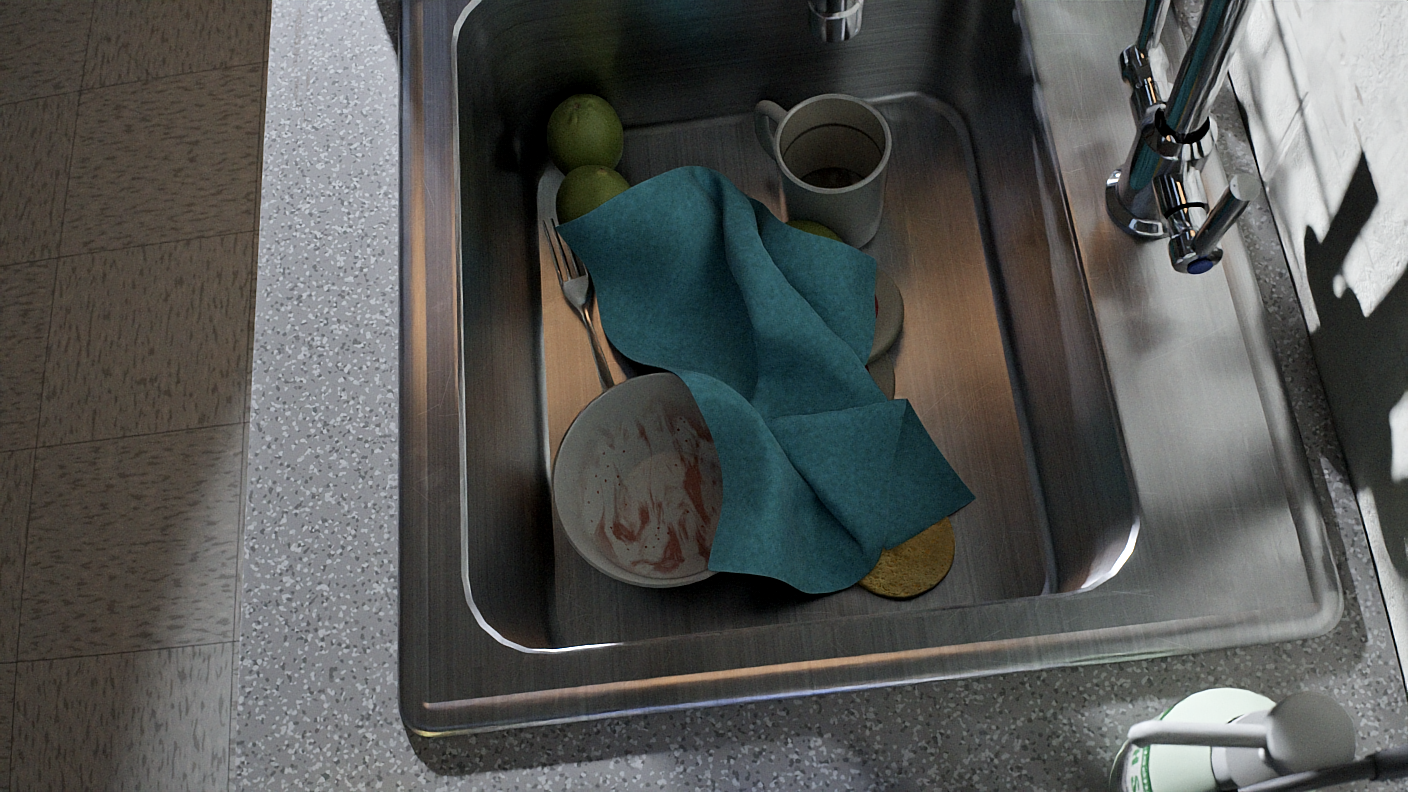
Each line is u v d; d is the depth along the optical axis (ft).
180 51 6.752
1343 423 2.335
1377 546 2.245
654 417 2.983
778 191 3.145
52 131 6.628
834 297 2.968
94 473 5.848
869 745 2.214
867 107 3.004
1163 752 1.850
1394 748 1.501
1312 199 2.353
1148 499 2.330
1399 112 1.980
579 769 2.239
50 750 5.365
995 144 3.061
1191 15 2.735
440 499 2.446
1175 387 2.408
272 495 2.487
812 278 2.956
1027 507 2.925
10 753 5.372
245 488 5.756
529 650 2.327
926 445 2.982
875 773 2.195
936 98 3.353
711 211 3.121
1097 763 2.170
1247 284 2.470
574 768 2.241
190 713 5.381
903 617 2.285
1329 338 2.354
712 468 3.004
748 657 2.281
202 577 5.611
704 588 2.915
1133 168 2.419
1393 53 1.970
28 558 5.714
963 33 3.117
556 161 3.234
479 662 2.319
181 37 6.788
